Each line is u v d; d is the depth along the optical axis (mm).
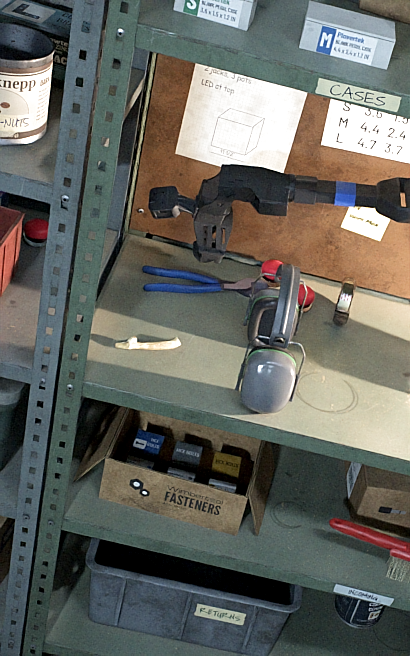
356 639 2196
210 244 1694
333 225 1946
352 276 2006
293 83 1322
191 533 1853
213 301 1889
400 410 1762
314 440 1659
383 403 1767
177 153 1890
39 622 1977
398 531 1955
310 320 1913
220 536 1863
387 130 1828
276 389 1617
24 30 1514
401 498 1904
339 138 1845
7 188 1448
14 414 1779
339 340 1884
